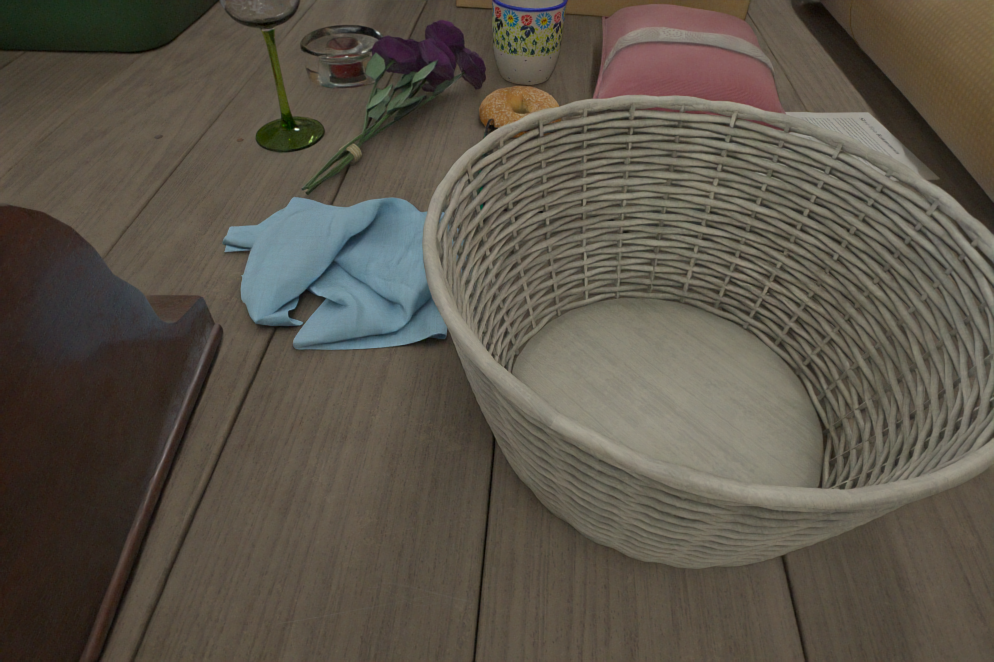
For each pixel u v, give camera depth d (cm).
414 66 67.6
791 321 43.9
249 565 33.3
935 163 66.5
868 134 70.2
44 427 25.8
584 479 25.5
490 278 39.4
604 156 42.6
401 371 43.3
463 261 35.0
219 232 53.3
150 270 49.6
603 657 30.7
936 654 30.9
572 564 34.0
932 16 65.3
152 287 48.2
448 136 66.0
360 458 38.3
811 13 99.0
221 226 53.9
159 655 29.9
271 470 37.5
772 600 32.9
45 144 62.9
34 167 59.8
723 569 34.1
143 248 51.5
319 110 69.1
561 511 32.8
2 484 23.3
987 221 59.0
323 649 30.5
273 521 35.2
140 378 33.5
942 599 33.0
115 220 54.1
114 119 66.8
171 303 40.0
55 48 78.7
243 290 47.1
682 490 21.3
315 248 47.7
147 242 52.0
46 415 25.9
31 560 24.8
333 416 40.4
